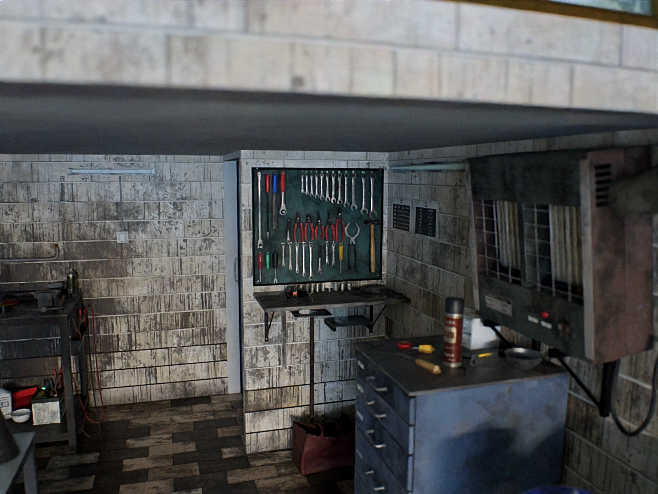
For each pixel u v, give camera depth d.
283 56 0.921
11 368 3.831
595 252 1.443
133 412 3.960
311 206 3.275
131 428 3.705
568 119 1.345
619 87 1.133
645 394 1.583
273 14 0.907
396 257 3.331
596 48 1.103
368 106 1.145
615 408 1.697
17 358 3.835
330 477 3.125
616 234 1.457
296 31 0.922
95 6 0.826
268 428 3.400
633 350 1.531
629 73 1.136
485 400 1.727
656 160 1.523
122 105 1.130
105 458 3.297
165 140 2.281
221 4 0.880
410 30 0.981
